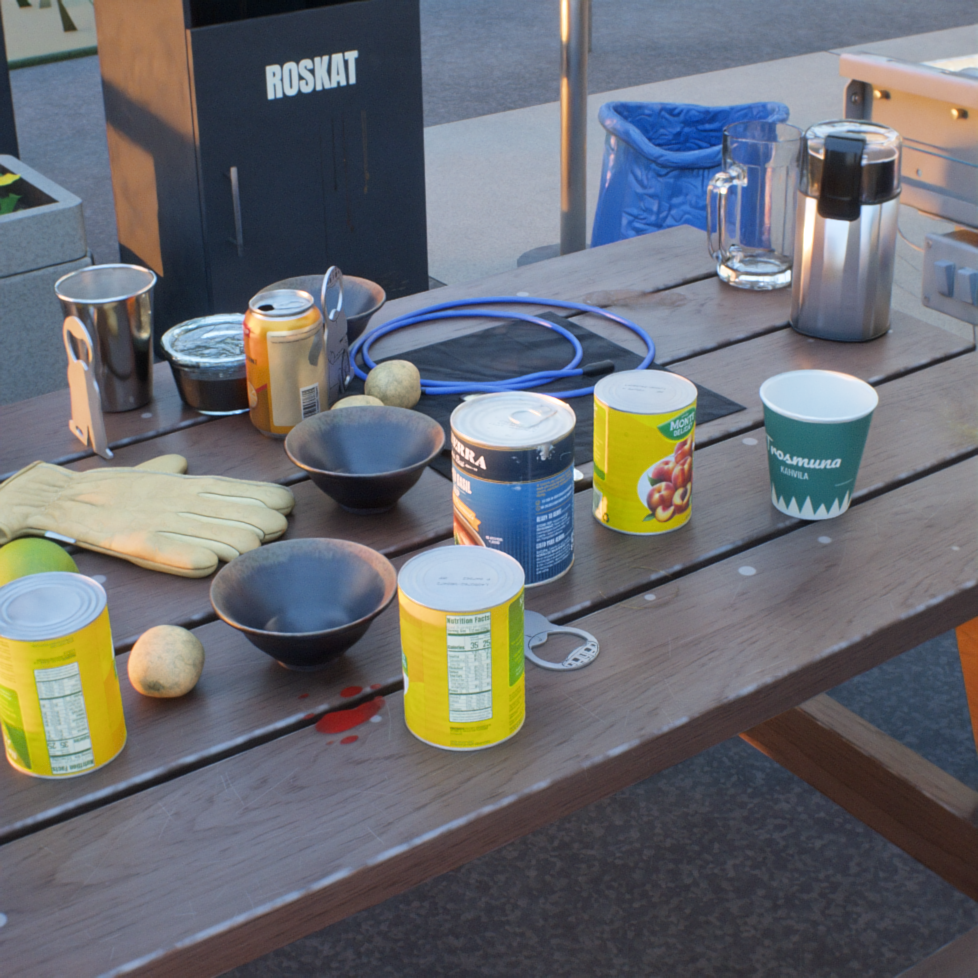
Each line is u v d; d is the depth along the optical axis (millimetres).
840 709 1599
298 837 949
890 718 2247
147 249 3286
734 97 5137
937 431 1398
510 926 1906
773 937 1876
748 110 2962
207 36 2876
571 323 1620
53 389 2943
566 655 1111
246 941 897
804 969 1828
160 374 1535
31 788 991
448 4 6471
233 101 2954
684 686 1076
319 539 1147
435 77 5418
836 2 6450
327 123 3083
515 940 1885
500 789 986
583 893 1954
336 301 1595
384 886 943
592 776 1012
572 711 1054
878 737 1557
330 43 3021
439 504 1301
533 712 1054
